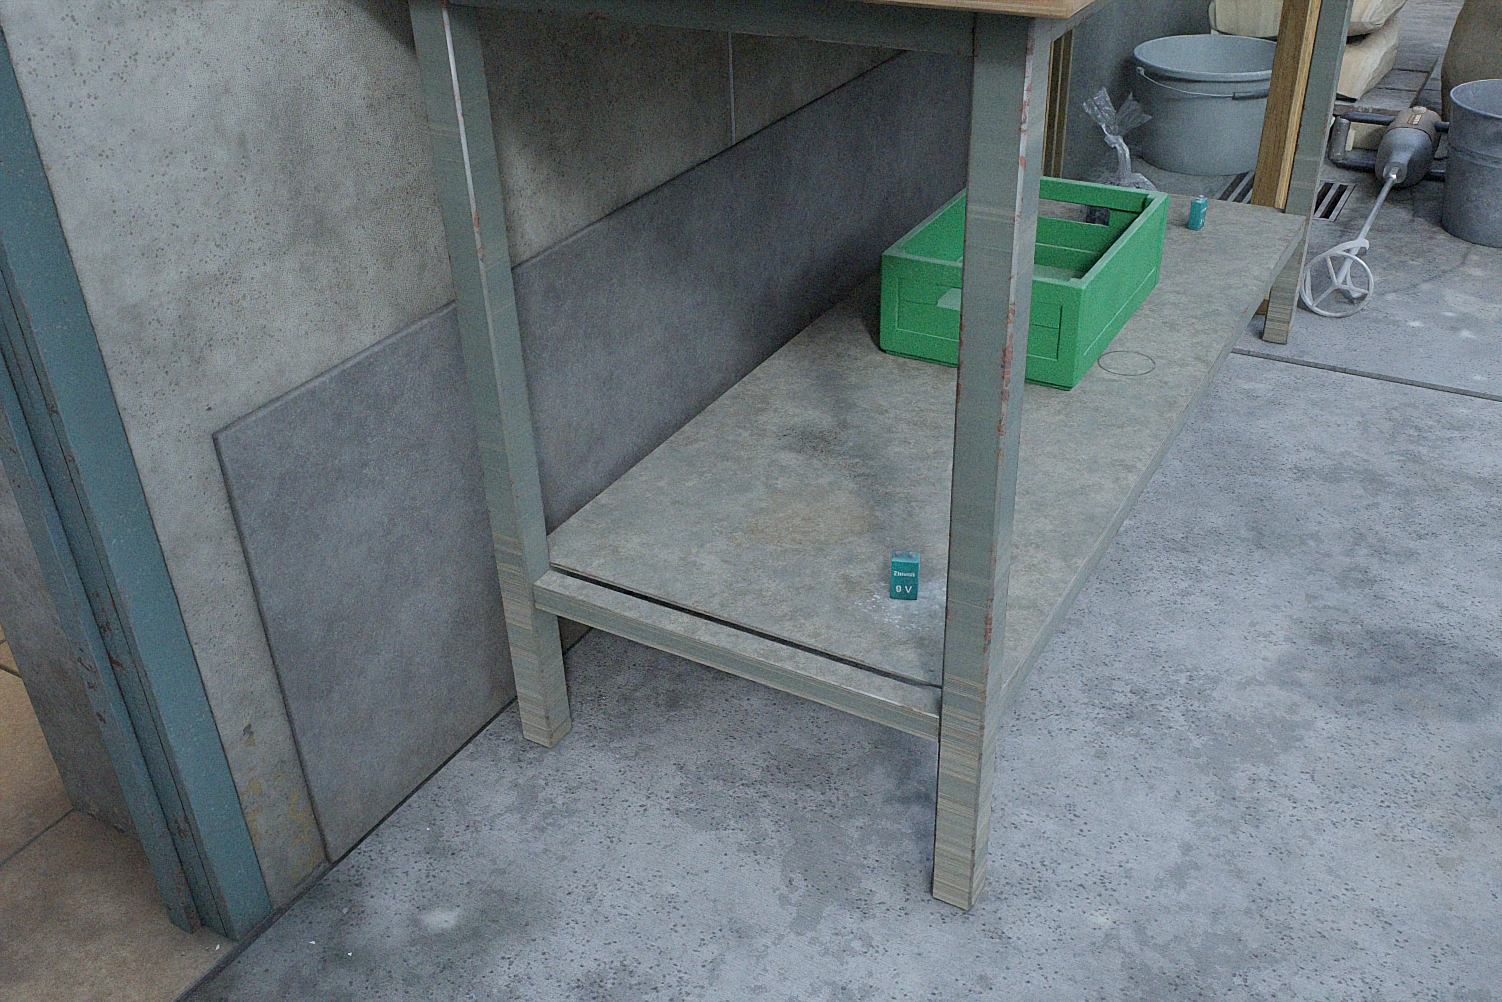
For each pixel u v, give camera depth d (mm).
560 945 1264
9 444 1019
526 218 1395
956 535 1078
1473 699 1508
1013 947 1244
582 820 1399
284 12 1075
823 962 1237
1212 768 1431
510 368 1267
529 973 1238
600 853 1359
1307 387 2142
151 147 1001
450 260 1214
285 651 1228
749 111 1729
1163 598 1686
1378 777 1411
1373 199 2830
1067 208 2220
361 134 1174
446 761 1491
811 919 1279
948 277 1679
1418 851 1324
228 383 1114
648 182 1571
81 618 1098
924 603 1320
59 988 1241
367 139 1182
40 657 1304
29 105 916
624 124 1503
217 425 1114
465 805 1423
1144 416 1620
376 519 1291
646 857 1353
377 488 1282
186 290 1057
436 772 1476
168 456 1079
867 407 1664
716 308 1754
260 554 1174
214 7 1019
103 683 1132
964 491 1054
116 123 972
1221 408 2094
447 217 1191
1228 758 1442
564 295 1465
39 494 1039
